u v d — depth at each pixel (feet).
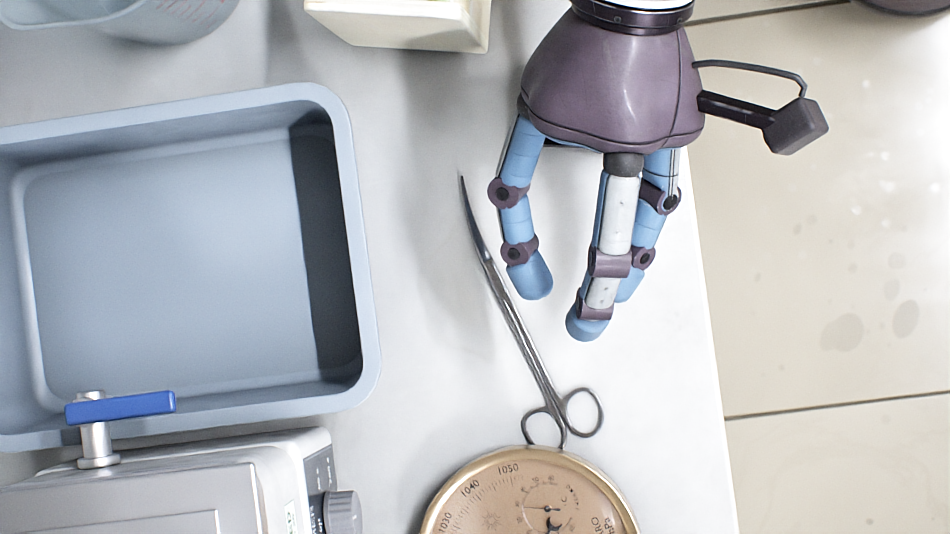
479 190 2.964
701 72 5.780
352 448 2.986
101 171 3.045
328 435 2.921
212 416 2.778
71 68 3.066
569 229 2.942
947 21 5.676
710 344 2.908
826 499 5.702
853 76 5.713
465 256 2.965
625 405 2.924
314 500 2.734
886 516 5.675
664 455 2.914
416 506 2.969
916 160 5.681
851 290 5.702
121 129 2.834
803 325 5.720
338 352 2.982
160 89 3.043
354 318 2.979
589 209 2.938
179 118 2.802
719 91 5.771
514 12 2.961
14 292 3.023
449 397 2.965
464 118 2.970
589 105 2.290
